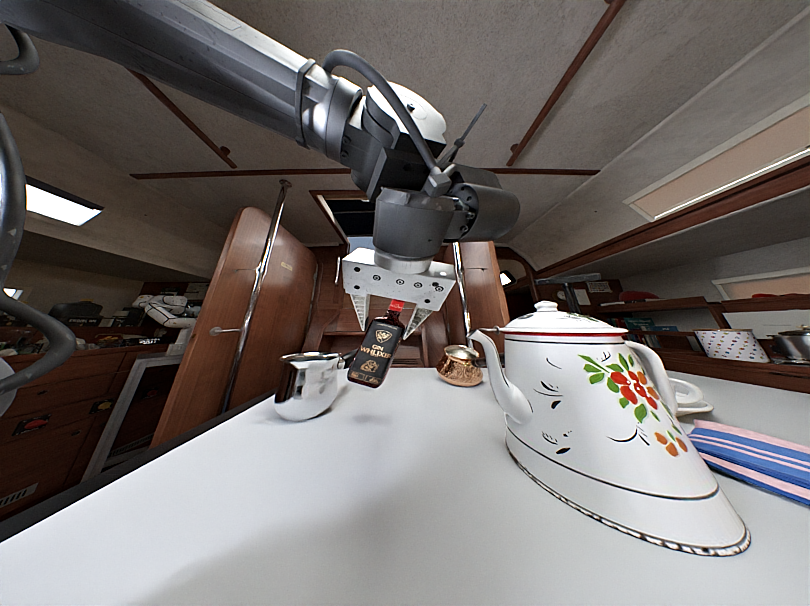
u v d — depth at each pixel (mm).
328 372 284
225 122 729
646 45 526
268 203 1201
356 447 199
